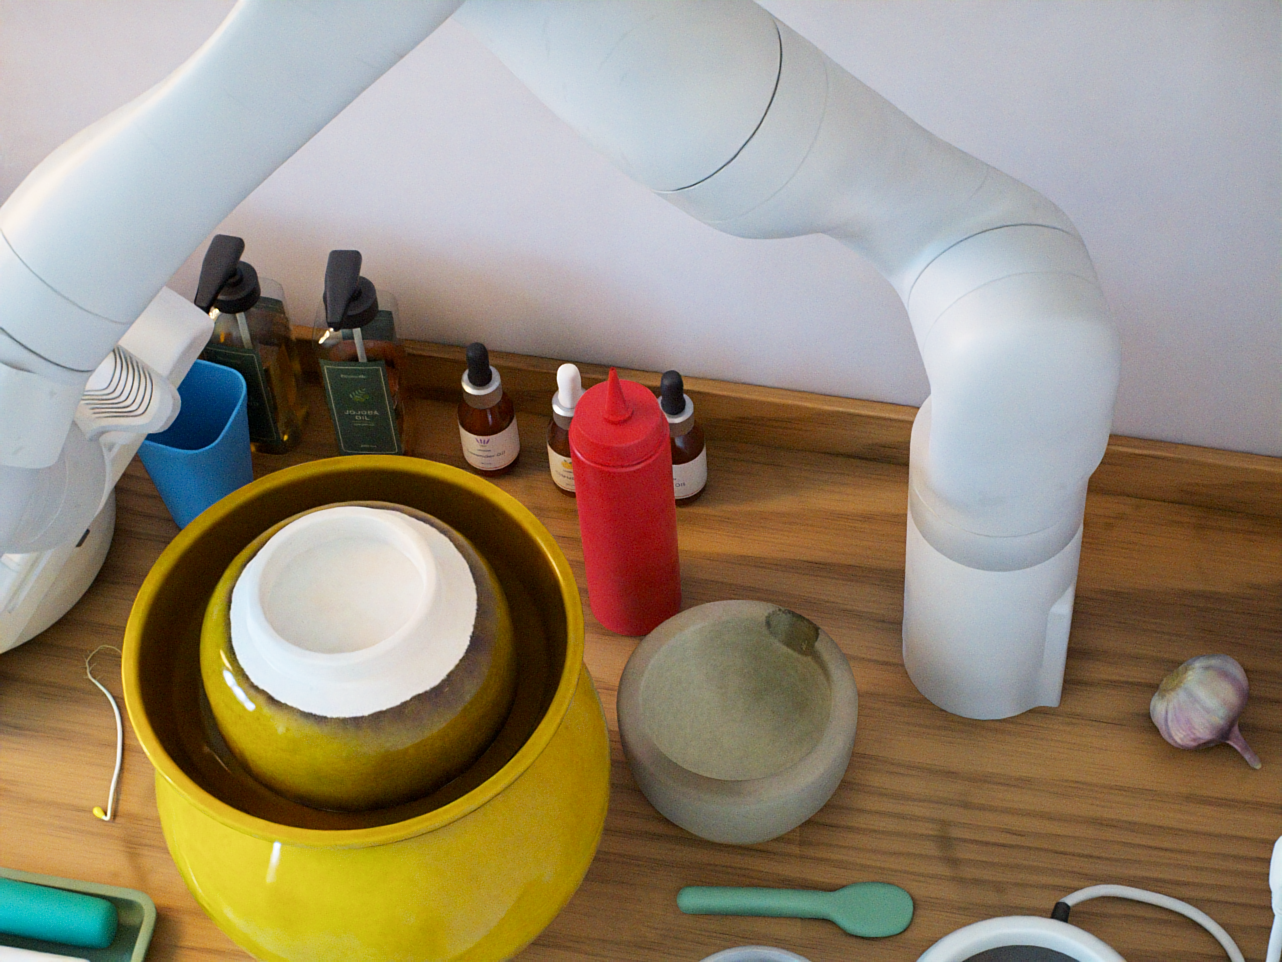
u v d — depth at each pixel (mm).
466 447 1630
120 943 1476
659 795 1455
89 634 1596
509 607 1309
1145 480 1604
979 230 1306
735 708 1525
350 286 1526
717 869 1491
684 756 1506
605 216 1532
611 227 1539
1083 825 1496
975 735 1532
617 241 1547
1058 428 1330
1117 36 1345
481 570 1295
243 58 1021
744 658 1519
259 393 1610
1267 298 1474
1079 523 1431
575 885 1375
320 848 1245
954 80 1393
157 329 1311
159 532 1636
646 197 1513
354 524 1292
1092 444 1356
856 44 1386
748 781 1435
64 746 1553
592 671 1567
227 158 1047
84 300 1069
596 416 1453
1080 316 1281
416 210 1561
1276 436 1566
